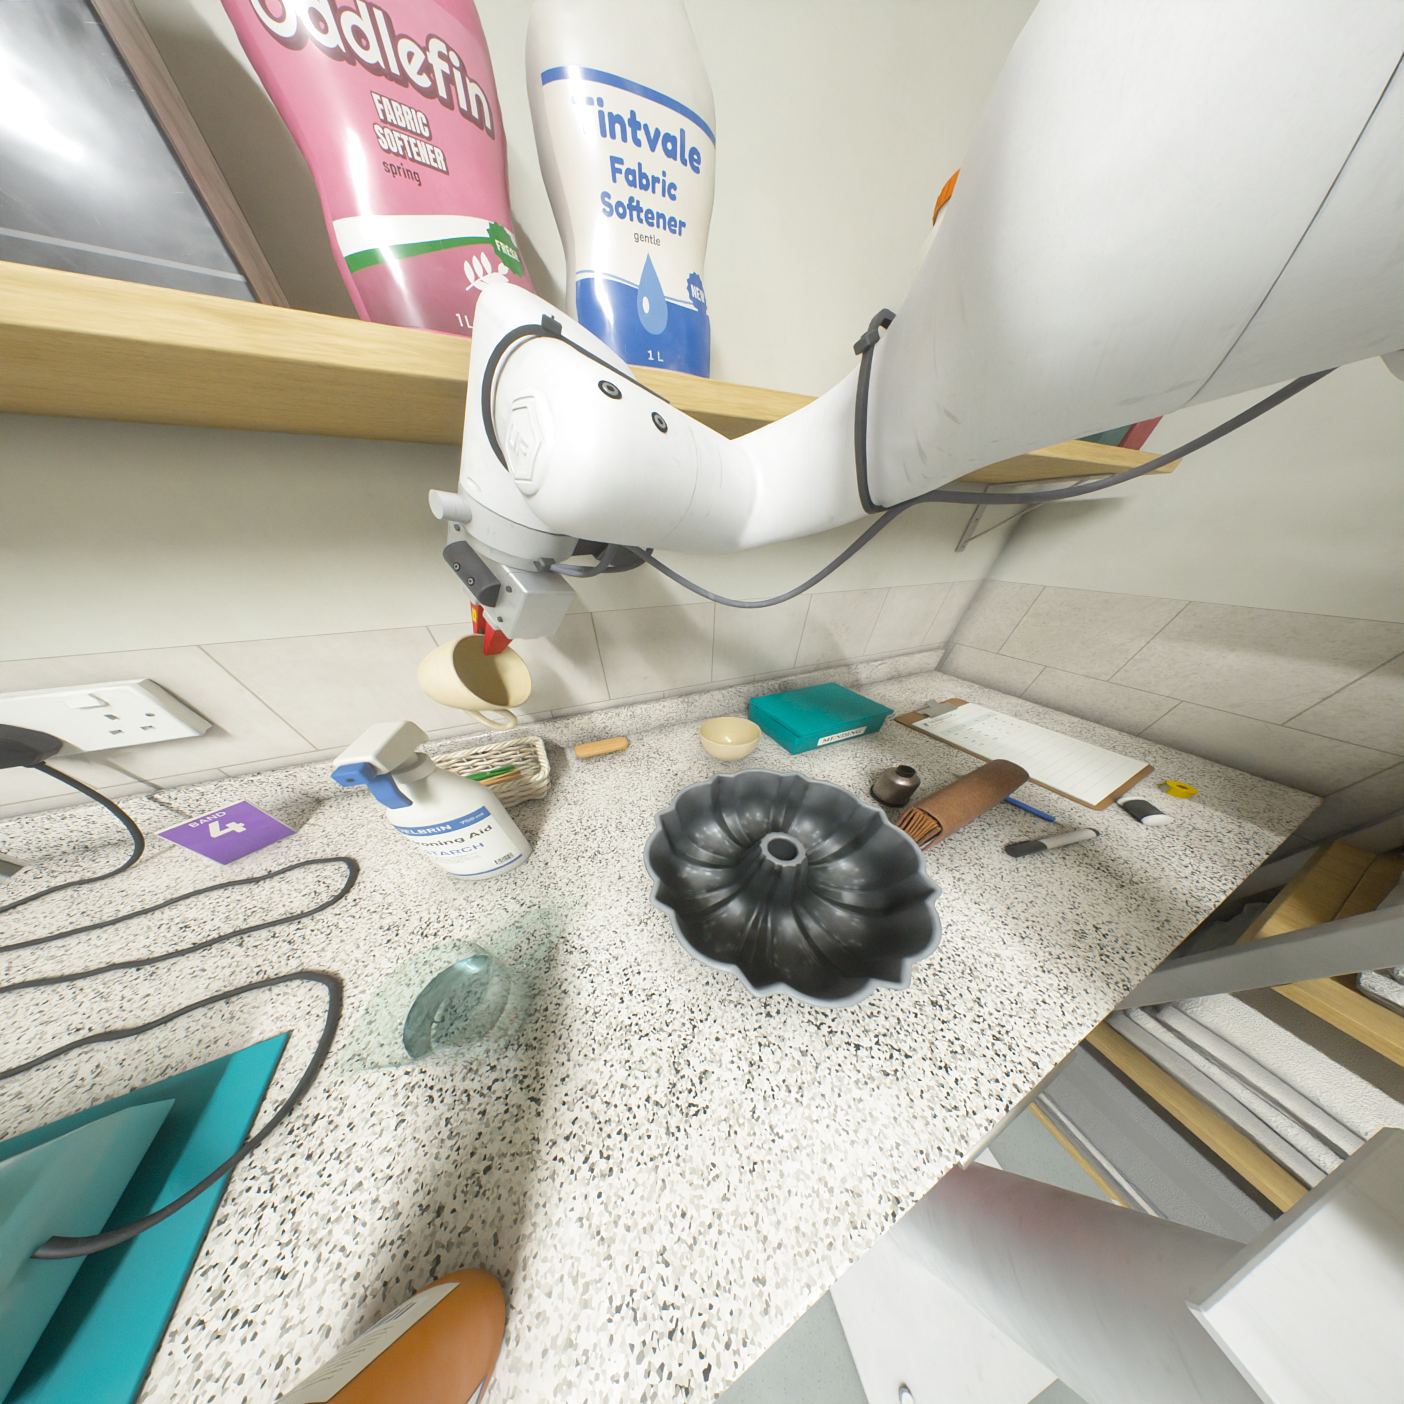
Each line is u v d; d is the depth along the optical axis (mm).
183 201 155
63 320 138
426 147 176
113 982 295
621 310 236
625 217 213
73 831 399
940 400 87
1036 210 56
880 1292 537
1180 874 387
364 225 182
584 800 493
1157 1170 540
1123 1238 280
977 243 63
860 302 380
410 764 273
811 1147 216
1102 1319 268
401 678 446
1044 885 375
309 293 252
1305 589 473
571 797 498
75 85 135
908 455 114
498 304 135
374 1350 125
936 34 285
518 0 216
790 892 324
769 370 387
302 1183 205
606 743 584
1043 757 575
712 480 161
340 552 347
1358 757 476
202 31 191
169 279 165
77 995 287
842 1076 244
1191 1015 437
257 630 361
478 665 379
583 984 294
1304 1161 387
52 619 303
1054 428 82
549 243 278
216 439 277
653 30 178
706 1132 222
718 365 367
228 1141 216
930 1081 242
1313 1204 197
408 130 171
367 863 400
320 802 490
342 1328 167
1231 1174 536
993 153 58
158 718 357
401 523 351
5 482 253
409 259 192
